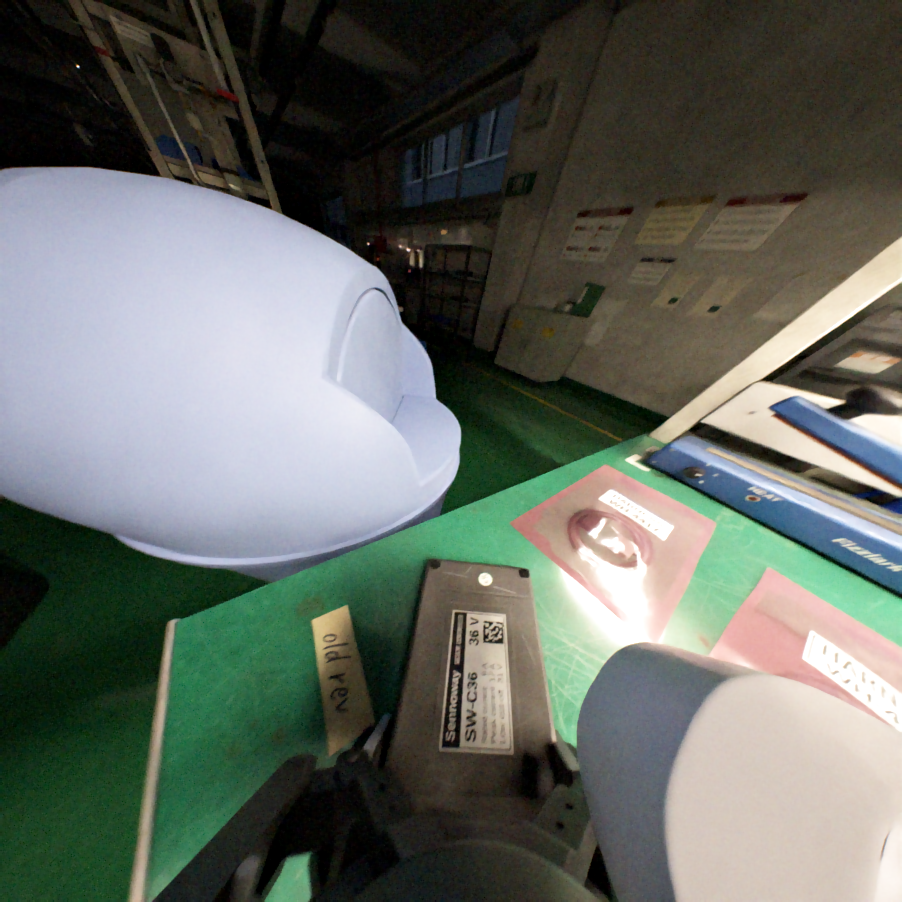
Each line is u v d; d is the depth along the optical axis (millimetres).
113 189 112
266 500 155
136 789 458
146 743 500
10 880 381
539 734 107
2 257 93
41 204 100
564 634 175
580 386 2878
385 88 2896
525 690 118
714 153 1550
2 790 438
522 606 150
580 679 155
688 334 1975
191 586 736
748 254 1598
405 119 3389
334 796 79
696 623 195
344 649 150
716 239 1674
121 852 410
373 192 4687
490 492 1267
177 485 130
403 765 95
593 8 1587
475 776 95
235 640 147
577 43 1671
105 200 108
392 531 281
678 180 1707
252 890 59
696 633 189
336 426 150
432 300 4548
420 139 3398
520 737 105
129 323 102
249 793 106
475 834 64
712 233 1678
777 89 1318
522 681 121
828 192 1318
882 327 1093
